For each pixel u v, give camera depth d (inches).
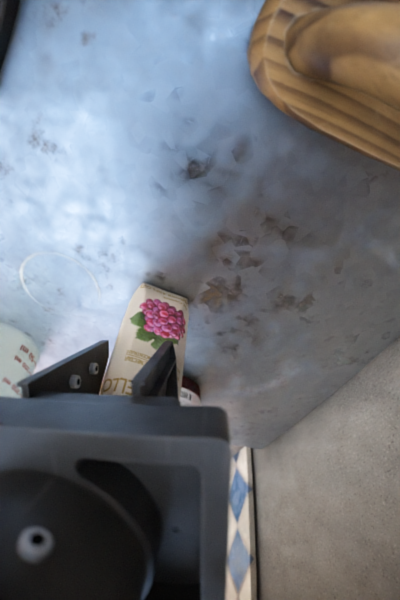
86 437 2.56
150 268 8.14
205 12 4.17
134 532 2.63
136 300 7.86
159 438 2.53
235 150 5.88
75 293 8.93
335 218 6.80
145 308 7.55
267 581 12.56
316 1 2.81
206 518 2.58
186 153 5.97
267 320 9.36
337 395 12.37
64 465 2.60
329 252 7.48
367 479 9.37
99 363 6.16
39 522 2.03
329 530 10.19
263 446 16.75
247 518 15.52
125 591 2.08
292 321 9.34
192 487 3.12
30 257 8.02
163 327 7.39
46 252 7.89
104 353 6.47
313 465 12.50
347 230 7.00
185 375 11.76
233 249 7.59
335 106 3.66
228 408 13.55
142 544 2.64
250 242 7.42
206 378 11.84
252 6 4.06
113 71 4.88
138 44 4.56
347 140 3.97
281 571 11.90
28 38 4.41
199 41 4.51
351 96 3.54
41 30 4.33
